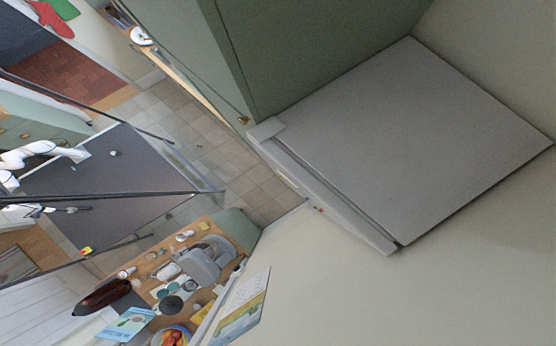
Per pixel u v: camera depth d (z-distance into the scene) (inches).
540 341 7.33
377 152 17.26
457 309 10.04
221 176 90.25
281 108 17.19
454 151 17.26
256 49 9.06
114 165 62.63
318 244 30.44
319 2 8.71
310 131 17.51
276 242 49.20
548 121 16.97
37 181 62.06
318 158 17.21
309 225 45.16
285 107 17.52
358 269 18.26
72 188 61.77
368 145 17.34
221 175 90.30
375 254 18.86
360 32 13.21
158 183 61.90
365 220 16.78
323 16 9.68
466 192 16.82
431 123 17.58
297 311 17.86
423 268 13.81
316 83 16.69
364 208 16.68
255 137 16.96
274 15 7.94
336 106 17.79
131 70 83.77
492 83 17.62
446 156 17.21
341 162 17.16
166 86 95.65
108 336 40.61
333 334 13.17
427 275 13.07
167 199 61.29
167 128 93.08
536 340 7.41
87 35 64.94
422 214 16.61
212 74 14.15
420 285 12.67
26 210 45.22
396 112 17.71
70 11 57.17
